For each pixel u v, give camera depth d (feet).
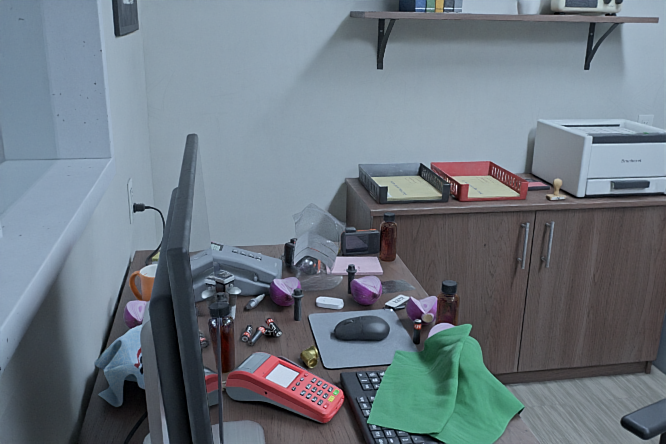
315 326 4.485
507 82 8.604
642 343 8.452
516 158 8.959
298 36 7.950
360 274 5.404
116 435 3.326
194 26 7.703
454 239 7.510
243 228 8.566
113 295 4.856
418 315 4.432
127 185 5.818
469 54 8.398
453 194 7.752
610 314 8.222
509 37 8.425
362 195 7.740
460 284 7.704
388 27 7.691
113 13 5.357
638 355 8.499
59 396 3.150
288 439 3.321
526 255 7.745
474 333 7.946
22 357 2.592
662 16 8.711
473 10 8.235
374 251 5.871
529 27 8.432
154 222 8.230
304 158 8.426
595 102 8.916
